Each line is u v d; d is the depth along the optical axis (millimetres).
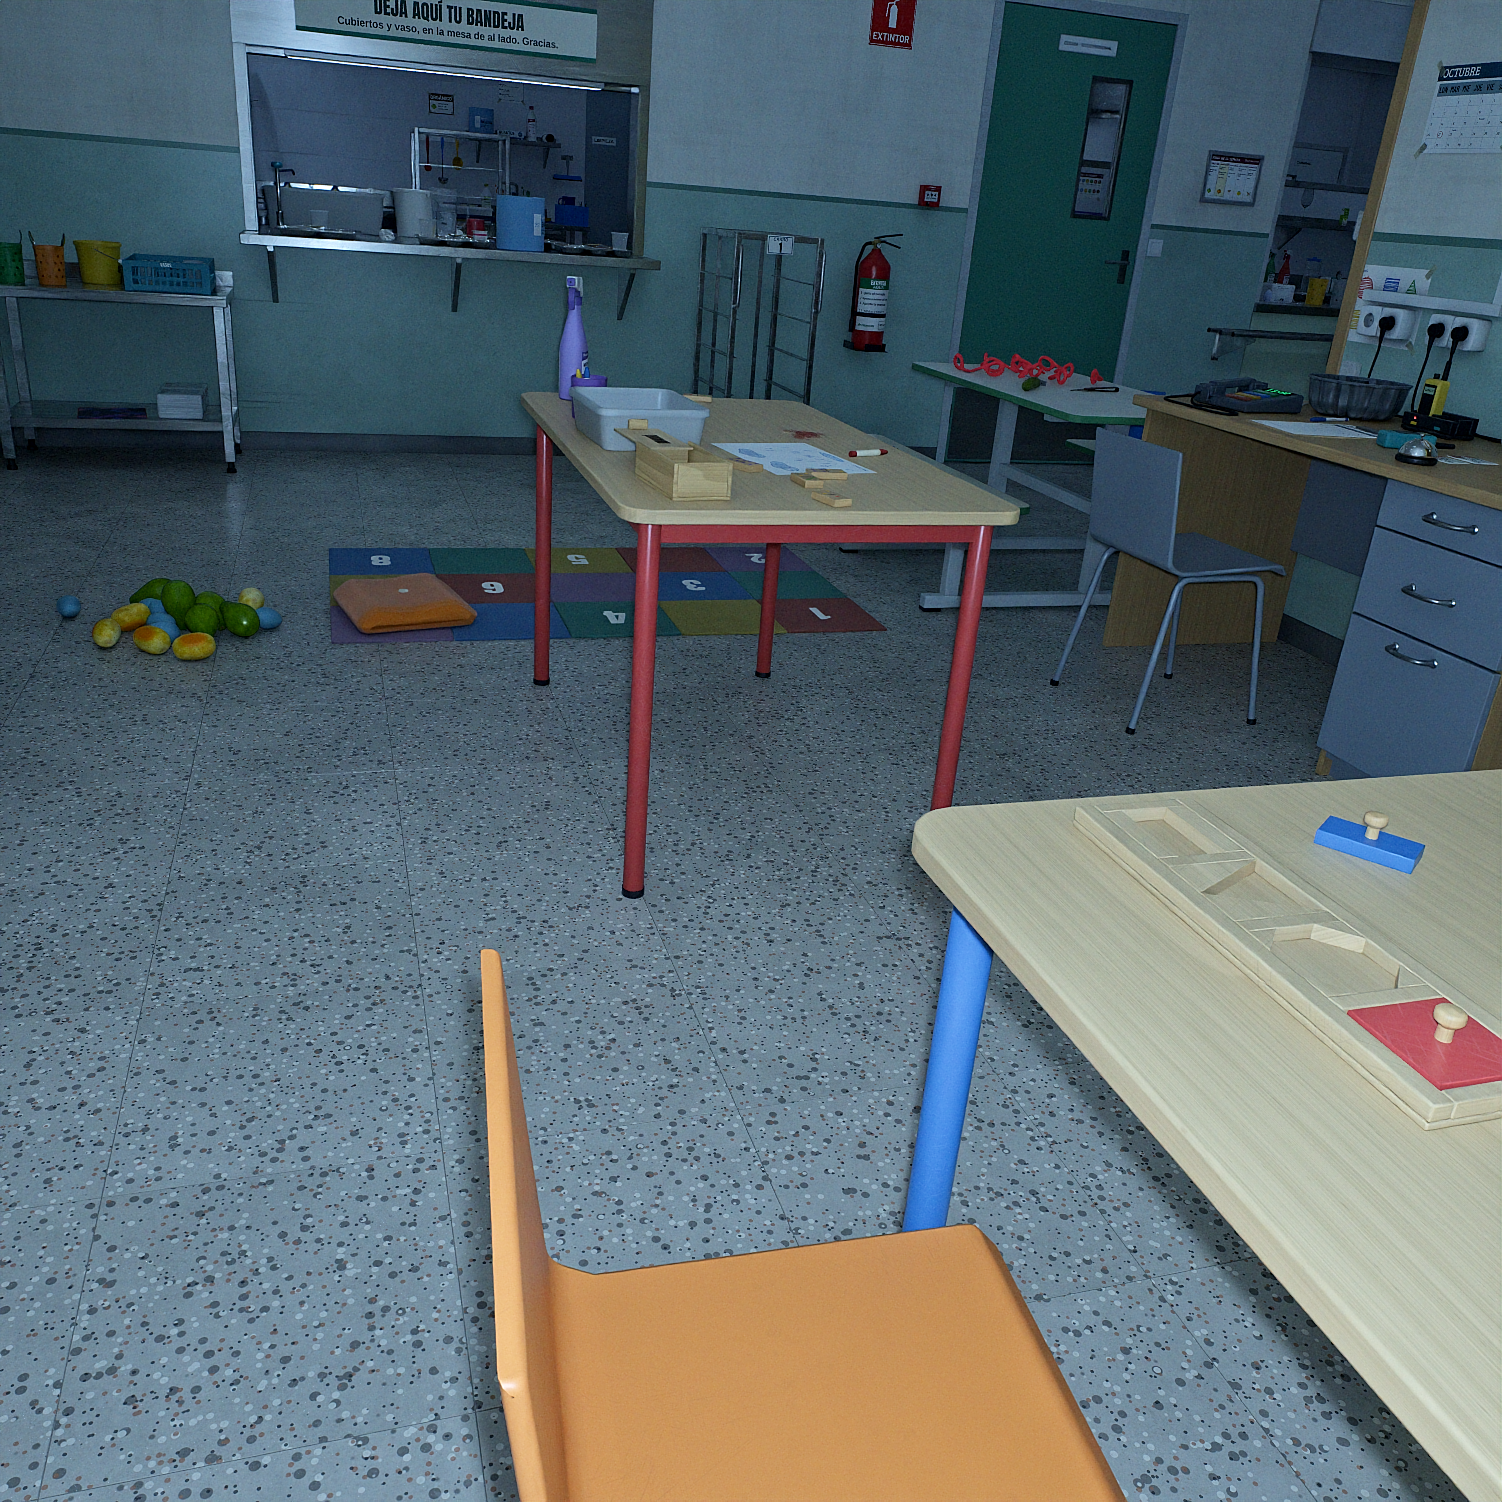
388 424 5757
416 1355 1366
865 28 5685
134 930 2074
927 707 3291
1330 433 3124
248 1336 1372
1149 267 6528
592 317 5831
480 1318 1417
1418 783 1177
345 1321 1400
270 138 10282
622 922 2209
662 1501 792
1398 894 970
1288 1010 807
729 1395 863
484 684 3207
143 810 2456
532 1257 713
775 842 2529
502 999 782
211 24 4986
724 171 5749
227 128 5136
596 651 3500
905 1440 836
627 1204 1593
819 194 5909
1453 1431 531
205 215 5232
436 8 5171
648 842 2489
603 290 5799
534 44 5323
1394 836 1035
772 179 5822
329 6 5064
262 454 5554
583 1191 1608
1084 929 886
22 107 4915
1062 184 6225
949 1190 1129
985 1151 1734
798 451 2534
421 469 5512
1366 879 989
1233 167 6441
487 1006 768
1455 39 3373
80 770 2594
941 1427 846
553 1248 1518
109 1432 1258
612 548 4493
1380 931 915
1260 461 3784
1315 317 6920
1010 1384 878
